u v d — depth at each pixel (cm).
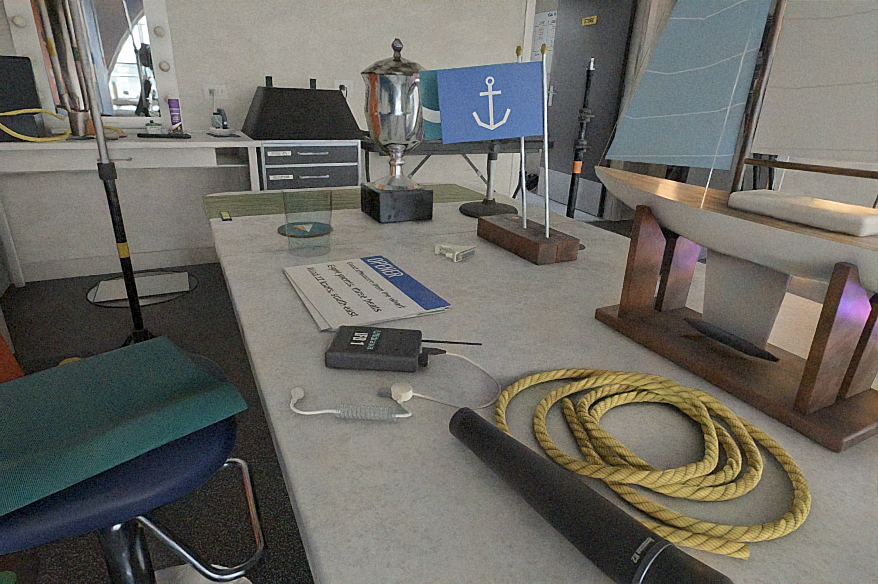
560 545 29.1
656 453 36.9
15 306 230.8
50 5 217.7
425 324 55.7
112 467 61.5
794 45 40.7
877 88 36.2
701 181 304.9
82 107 234.8
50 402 71.4
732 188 47.1
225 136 242.5
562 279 70.9
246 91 273.9
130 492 59.5
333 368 46.3
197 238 288.9
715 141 48.1
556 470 30.3
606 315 56.9
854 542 30.1
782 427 40.5
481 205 106.2
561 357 49.9
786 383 44.2
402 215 97.5
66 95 219.6
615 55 401.7
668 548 24.7
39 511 56.0
